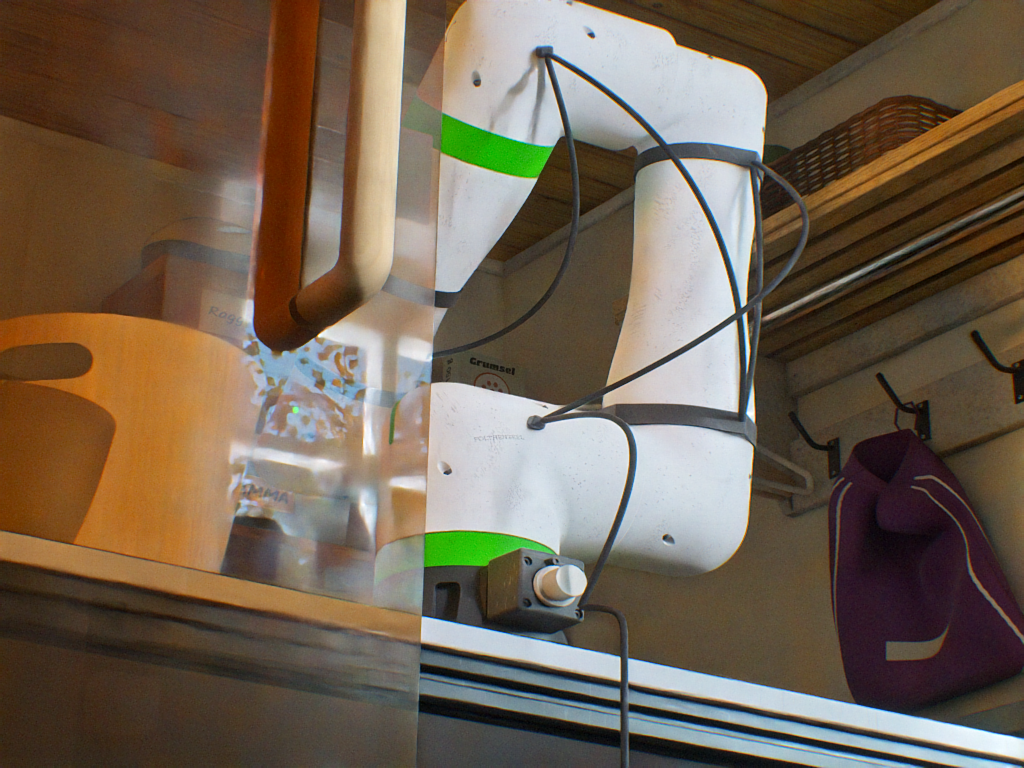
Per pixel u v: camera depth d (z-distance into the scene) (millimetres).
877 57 3390
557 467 1778
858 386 3210
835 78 3451
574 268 3918
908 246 2803
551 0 1915
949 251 2990
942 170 2789
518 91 1900
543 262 4008
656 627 3425
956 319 3055
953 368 3060
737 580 3301
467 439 1756
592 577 1635
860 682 2903
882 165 2823
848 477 2935
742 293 1950
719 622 3306
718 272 1934
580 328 3846
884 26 3370
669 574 1890
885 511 2909
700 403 1874
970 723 2828
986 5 3230
